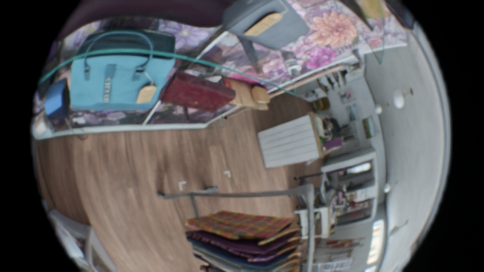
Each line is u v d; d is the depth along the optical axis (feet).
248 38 1.062
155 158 4.312
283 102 12.008
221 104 2.008
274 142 7.710
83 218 1.341
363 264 3.648
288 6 0.722
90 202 2.004
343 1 0.539
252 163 7.482
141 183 3.725
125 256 2.033
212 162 5.879
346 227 12.146
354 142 15.744
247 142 7.622
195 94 1.657
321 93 15.070
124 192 3.194
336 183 17.360
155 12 0.406
